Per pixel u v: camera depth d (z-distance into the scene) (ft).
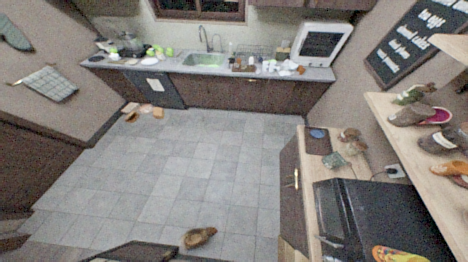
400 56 2.723
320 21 4.417
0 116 3.893
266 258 4.177
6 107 3.991
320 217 2.365
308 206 2.628
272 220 4.753
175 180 5.520
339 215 1.930
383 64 3.072
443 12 2.158
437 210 1.397
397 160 2.574
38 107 4.585
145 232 4.523
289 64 4.997
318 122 5.831
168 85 6.057
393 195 1.970
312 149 3.339
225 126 7.173
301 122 7.381
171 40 5.939
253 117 7.562
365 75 3.649
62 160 5.543
